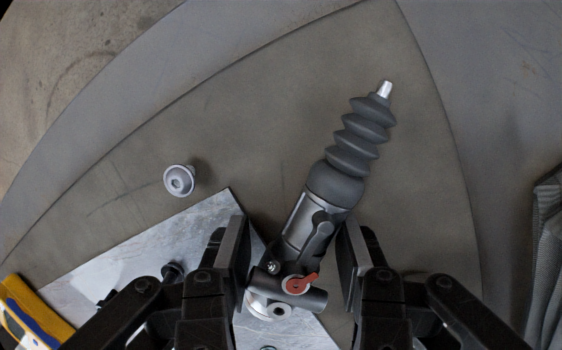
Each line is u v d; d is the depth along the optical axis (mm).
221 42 110
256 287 102
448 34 102
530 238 135
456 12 97
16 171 842
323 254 114
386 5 93
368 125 95
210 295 74
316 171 103
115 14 629
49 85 708
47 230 145
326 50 102
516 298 154
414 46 99
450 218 124
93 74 696
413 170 117
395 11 94
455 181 118
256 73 107
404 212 124
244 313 149
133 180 126
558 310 102
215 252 101
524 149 117
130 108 122
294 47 103
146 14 633
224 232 114
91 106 122
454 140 111
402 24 96
